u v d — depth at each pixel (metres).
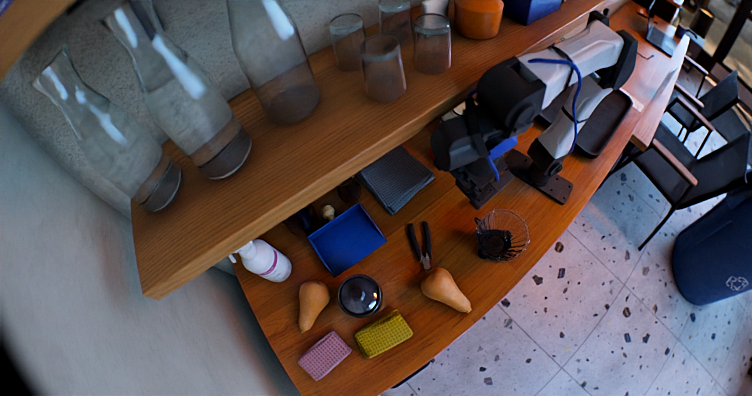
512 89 0.335
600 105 0.838
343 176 0.349
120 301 0.241
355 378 0.447
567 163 0.733
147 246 0.265
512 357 1.082
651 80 1.159
